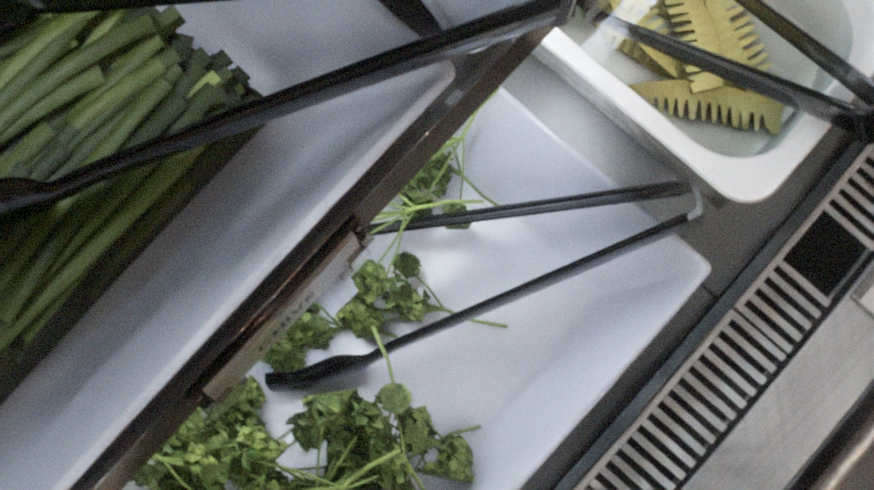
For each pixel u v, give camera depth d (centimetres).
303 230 49.9
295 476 75.9
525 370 80.0
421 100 50.9
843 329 79.4
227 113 48.0
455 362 80.3
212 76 51.3
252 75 55.1
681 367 79.5
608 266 80.0
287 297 52.7
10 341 49.0
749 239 82.1
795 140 73.2
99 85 51.2
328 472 72.2
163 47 51.8
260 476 68.9
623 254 75.7
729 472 77.6
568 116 84.2
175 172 49.5
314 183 51.2
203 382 51.7
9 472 50.2
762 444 77.9
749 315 80.1
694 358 79.6
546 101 84.5
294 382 76.8
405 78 52.1
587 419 79.8
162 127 49.6
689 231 82.3
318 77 48.4
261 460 69.5
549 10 50.0
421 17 56.0
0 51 51.9
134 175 49.4
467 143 81.9
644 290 78.4
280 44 54.5
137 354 50.4
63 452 49.0
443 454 75.4
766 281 94.4
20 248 49.0
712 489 77.4
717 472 77.6
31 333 48.8
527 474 73.7
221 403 80.1
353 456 72.9
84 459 48.1
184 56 51.6
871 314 79.1
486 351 80.4
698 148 73.2
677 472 78.1
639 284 79.1
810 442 77.8
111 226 49.2
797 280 80.6
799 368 78.9
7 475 50.1
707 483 77.5
